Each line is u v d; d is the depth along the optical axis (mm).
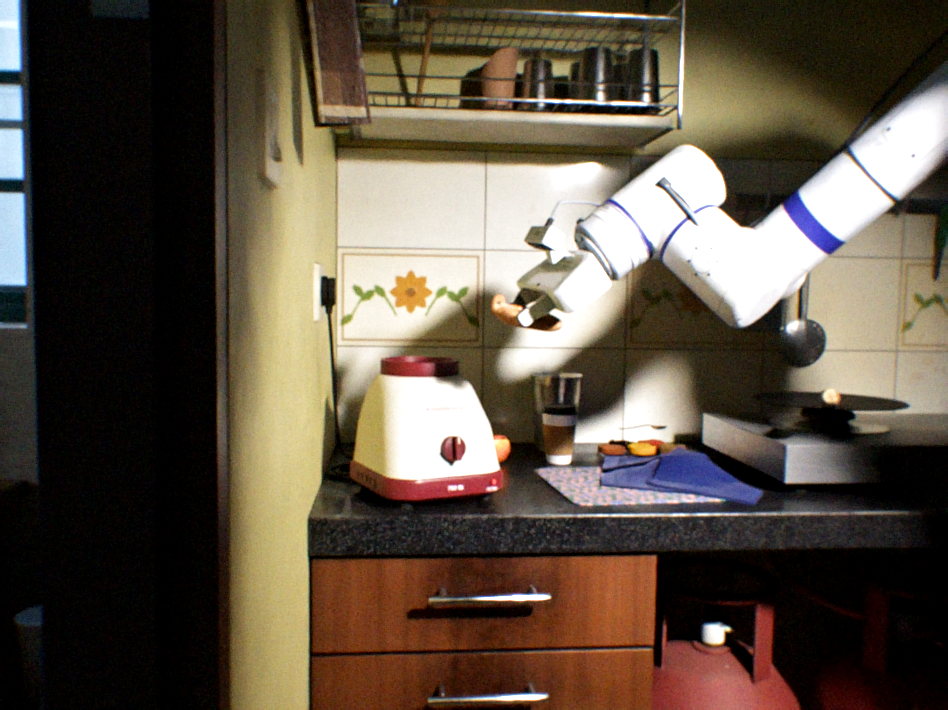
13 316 1835
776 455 1372
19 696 1448
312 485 1247
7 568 1718
